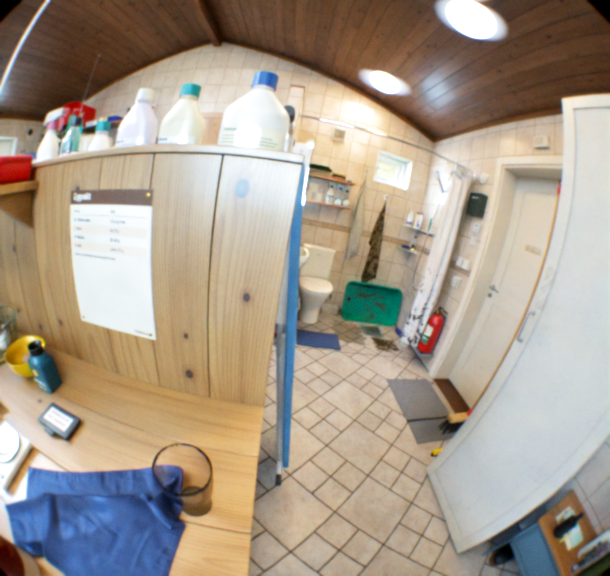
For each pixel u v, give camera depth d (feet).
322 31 4.420
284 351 2.455
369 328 9.550
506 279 5.163
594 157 1.151
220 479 1.042
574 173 1.560
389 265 10.066
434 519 2.722
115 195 1.050
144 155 0.991
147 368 1.487
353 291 10.331
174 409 1.405
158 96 6.842
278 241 1.210
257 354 1.455
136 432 1.136
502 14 1.125
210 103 7.271
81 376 1.329
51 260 1.147
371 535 2.548
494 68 2.711
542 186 3.782
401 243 9.728
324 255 9.220
